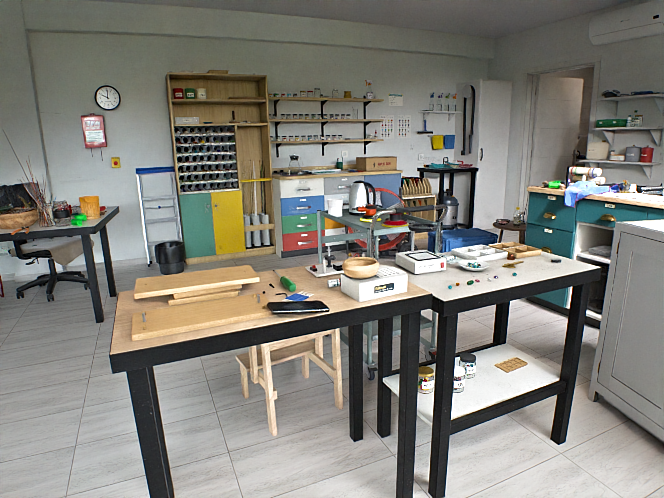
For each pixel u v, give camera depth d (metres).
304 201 4.599
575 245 2.830
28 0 3.604
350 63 5.091
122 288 3.821
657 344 1.649
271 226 4.801
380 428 1.817
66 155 4.104
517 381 1.683
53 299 3.515
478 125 5.492
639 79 4.091
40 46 3.812
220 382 2.278
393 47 5.148
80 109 4.066
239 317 1.092
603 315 1.917
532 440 1.768
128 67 4.155
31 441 1.804
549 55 4.996
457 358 1.880
